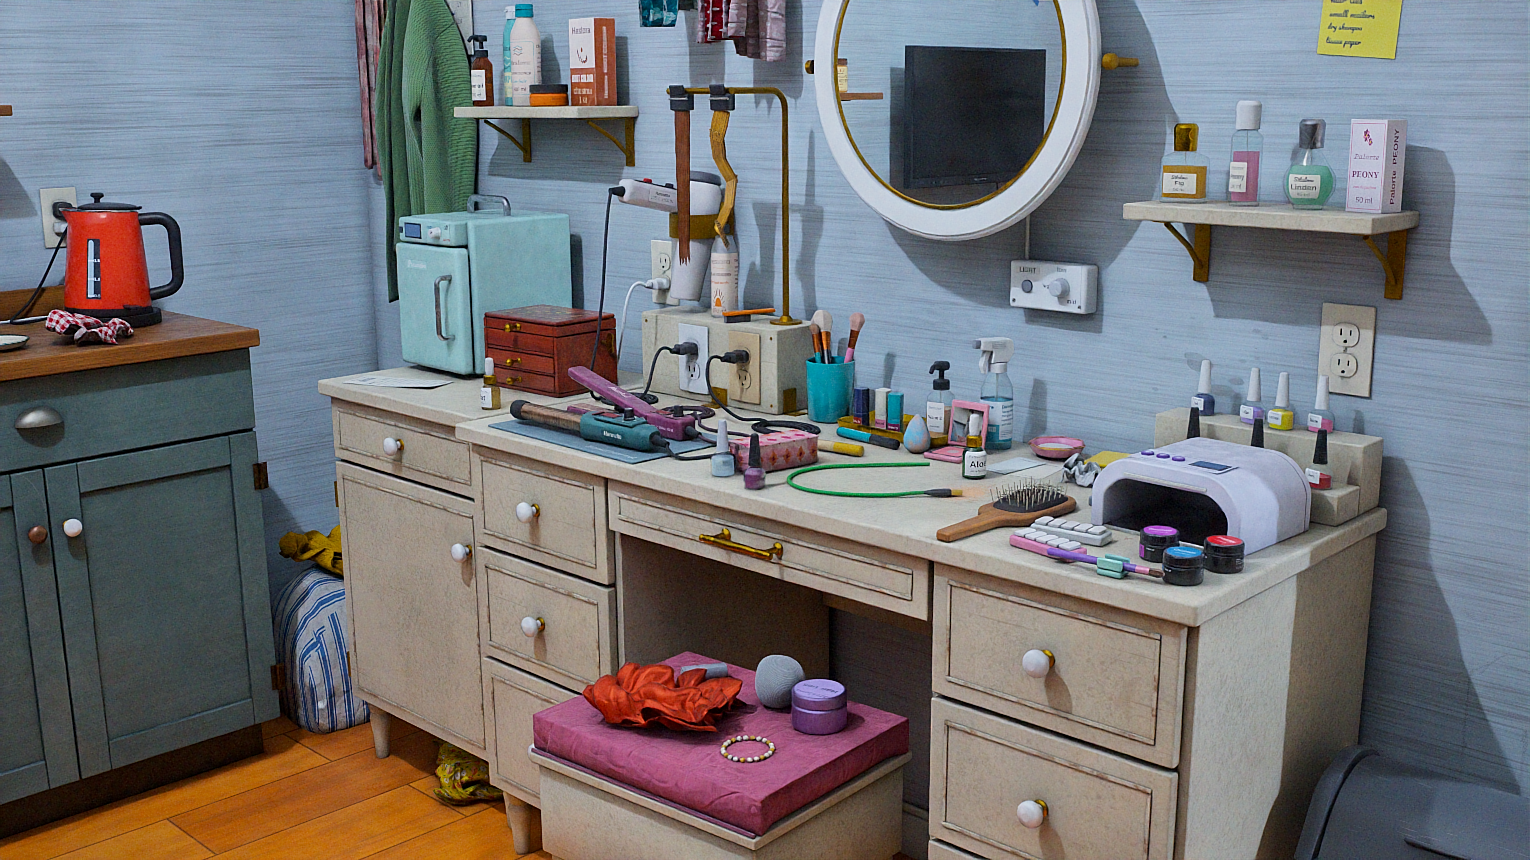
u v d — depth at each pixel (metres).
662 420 2.285
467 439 2.406
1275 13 1.918
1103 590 1.624
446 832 2.680
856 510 1.906
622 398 2.359
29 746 2.597
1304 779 1.860
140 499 2.682
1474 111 1.769
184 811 2.756
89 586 2.629
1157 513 1.863
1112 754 1.674
